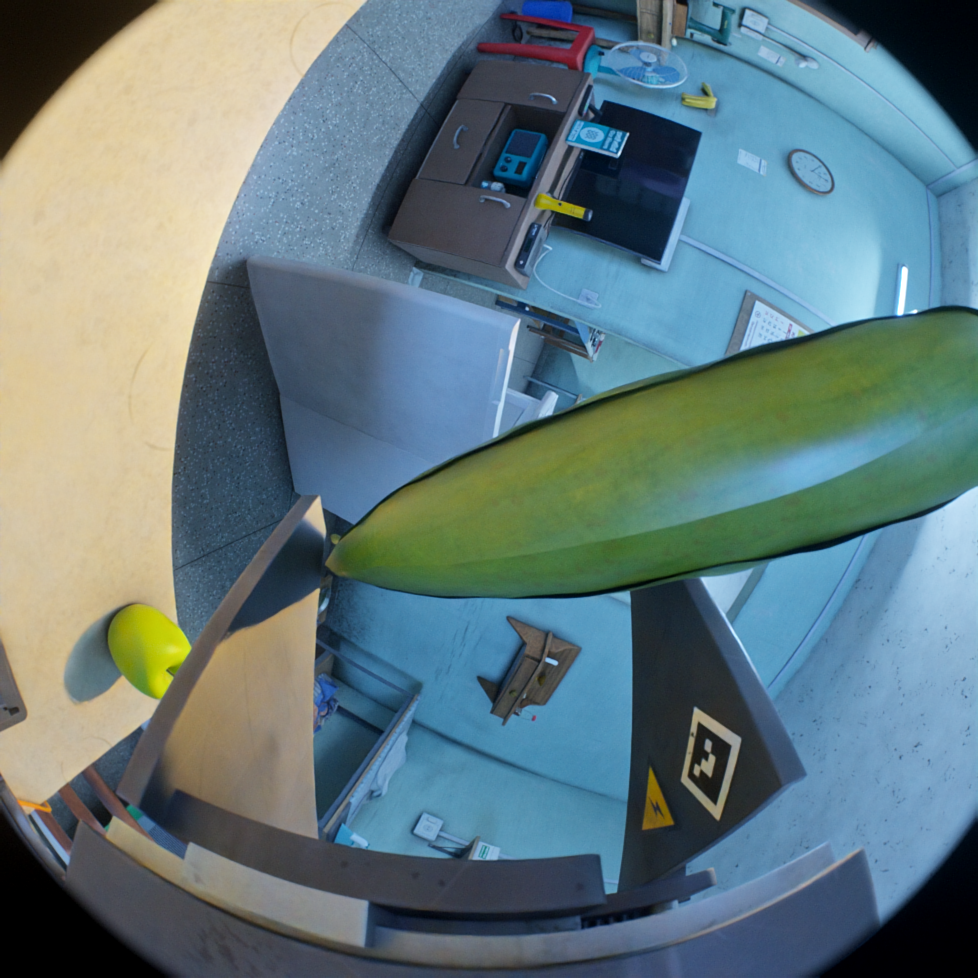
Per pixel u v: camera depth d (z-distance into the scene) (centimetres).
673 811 5.3
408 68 89.0
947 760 39.0
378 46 70.6
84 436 14.8
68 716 14.2
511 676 185.2
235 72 10.3
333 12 11.1
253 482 137.5
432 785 197.2
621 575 6.0
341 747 199.2
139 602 22.6
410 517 7.4
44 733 10.9
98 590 18.2
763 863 95.8
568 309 164.3
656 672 7.4
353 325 90.9
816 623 161.0
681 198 121.0
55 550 13.9
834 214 115.4
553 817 195.3
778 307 139.2
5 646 8.9
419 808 179.0
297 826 6.0
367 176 113.6
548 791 215.0
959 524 83.7
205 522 118.2
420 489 7.6
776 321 139.3
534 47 100.9
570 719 209.1
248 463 130.9
